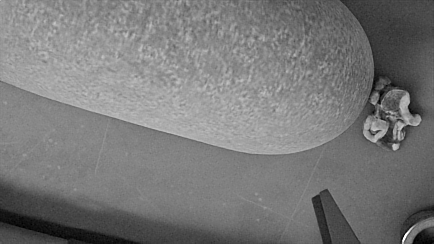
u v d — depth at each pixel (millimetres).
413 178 275
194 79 174
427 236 287
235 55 173
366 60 201
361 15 247
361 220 282
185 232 280
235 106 180
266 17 175
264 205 277
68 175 268
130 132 262
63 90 181
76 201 273
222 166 269
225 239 283
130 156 266
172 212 276
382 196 278
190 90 176
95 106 186
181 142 264
